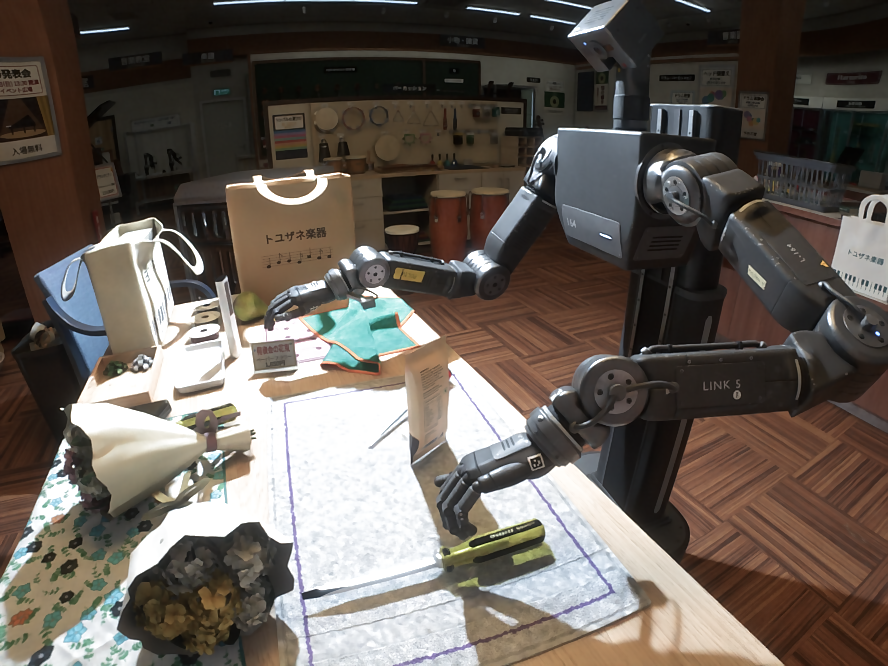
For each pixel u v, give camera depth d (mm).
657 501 1063
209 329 1055
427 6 8089
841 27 5932
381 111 4263
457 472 462
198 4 6399
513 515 561
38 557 455
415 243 3268
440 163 4630
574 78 7210
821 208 1891
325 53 5606
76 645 365
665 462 1005
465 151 4776
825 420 1847
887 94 5839
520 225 997
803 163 1893
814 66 6732
